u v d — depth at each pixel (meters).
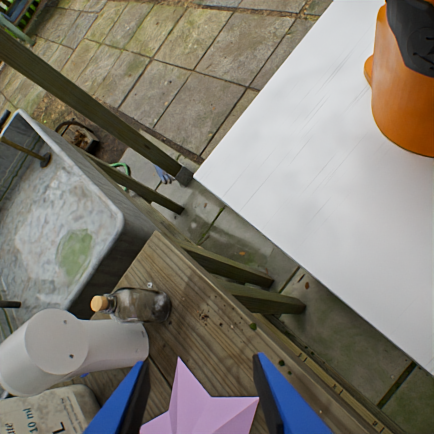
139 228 0.499
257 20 1.653
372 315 0.241
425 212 0.243
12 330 0.684
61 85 0.908
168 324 0.346
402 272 0.239
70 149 0.787
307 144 0.318
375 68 0.267
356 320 0.965
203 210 1.434
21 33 3.459
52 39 3.323
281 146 0.335
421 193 0.248
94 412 0.333
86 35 2.847
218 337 0.309
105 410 0.075
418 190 0.250
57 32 3.300
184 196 1.525
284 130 0.339
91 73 2.529
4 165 0.886
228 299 0.317
